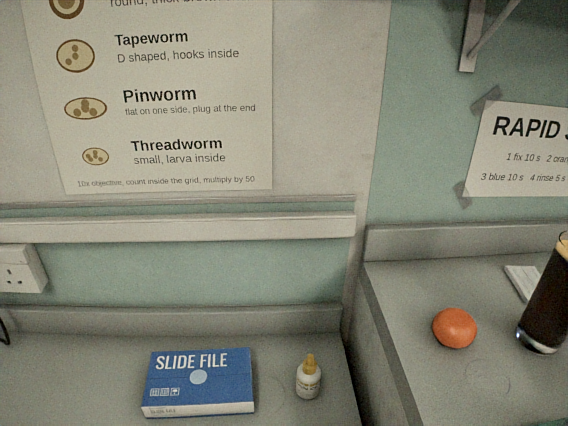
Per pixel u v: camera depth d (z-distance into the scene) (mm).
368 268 537
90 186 469
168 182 476
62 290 563
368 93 435
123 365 549
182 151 455
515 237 549
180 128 439
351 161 482
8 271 500
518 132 471
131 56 388
